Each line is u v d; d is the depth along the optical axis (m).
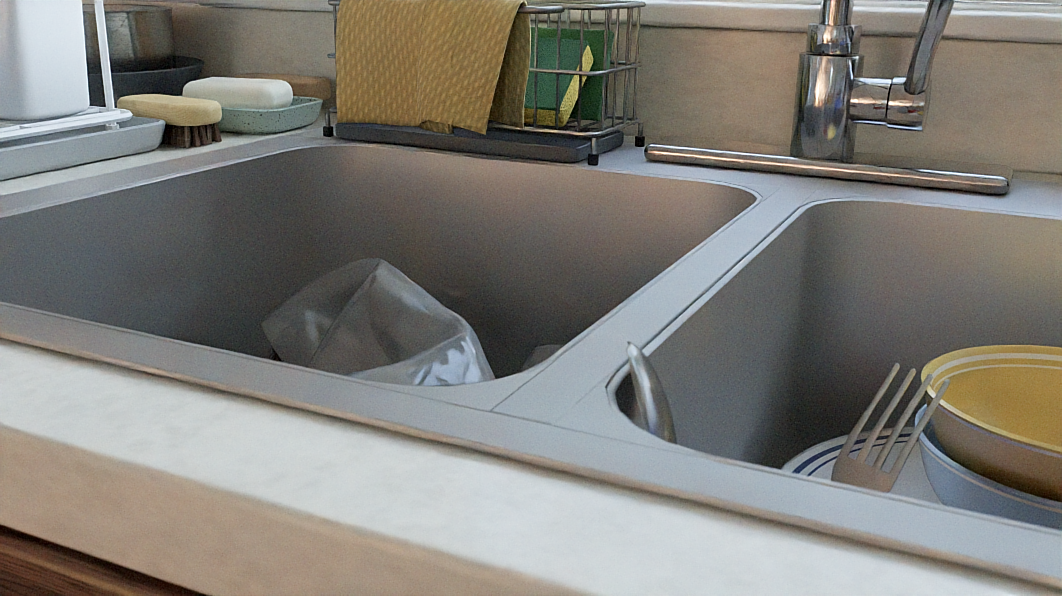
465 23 0.718
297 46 1.026
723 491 0.290
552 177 0.756
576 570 0.258
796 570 0.259
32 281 0.606
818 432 0.709
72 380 0.367
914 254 0.660
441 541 0.270
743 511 0.284
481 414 0.337
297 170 0.807
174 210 0.698
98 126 0.828
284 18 1.024
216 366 0.372
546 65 0.794
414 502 0.289
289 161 0.799
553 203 0.762
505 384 0.361
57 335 0.400
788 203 0.642
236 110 0.865
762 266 0.549
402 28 0.744
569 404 0.346
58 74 0.743
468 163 0.784
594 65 0.811
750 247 0.541
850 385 0.700
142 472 0.306
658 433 0.356
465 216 0.798
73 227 0.626
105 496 0.315
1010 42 0.754
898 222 0.659
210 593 0.306
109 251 0.654
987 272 0.644
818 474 0.598
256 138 0.858
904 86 0.688
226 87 0.889
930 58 0.661
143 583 0.346
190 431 0.329
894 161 0.716
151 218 0.681
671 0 0.866
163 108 0.803
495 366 0.824
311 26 1.013
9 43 0.711
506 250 0.790
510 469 0.308
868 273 0.675
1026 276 0.635
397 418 0.333
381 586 0.275
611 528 0.277
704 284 0.477
